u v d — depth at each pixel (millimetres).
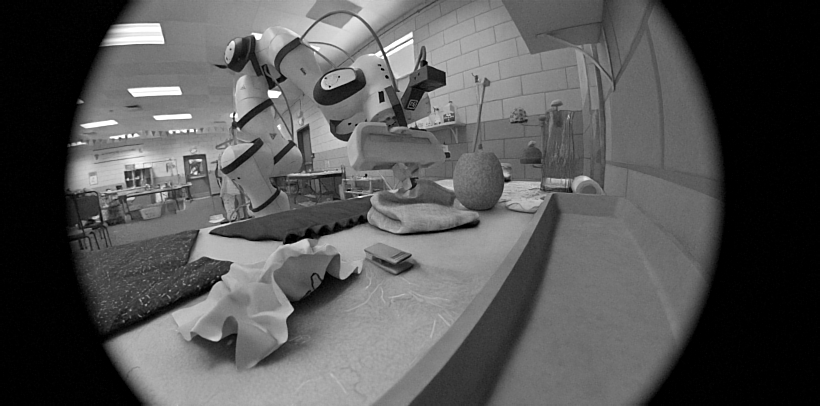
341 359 88
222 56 2657
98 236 2152
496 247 203
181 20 1547
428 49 2295
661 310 67
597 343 68
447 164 2413
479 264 173
